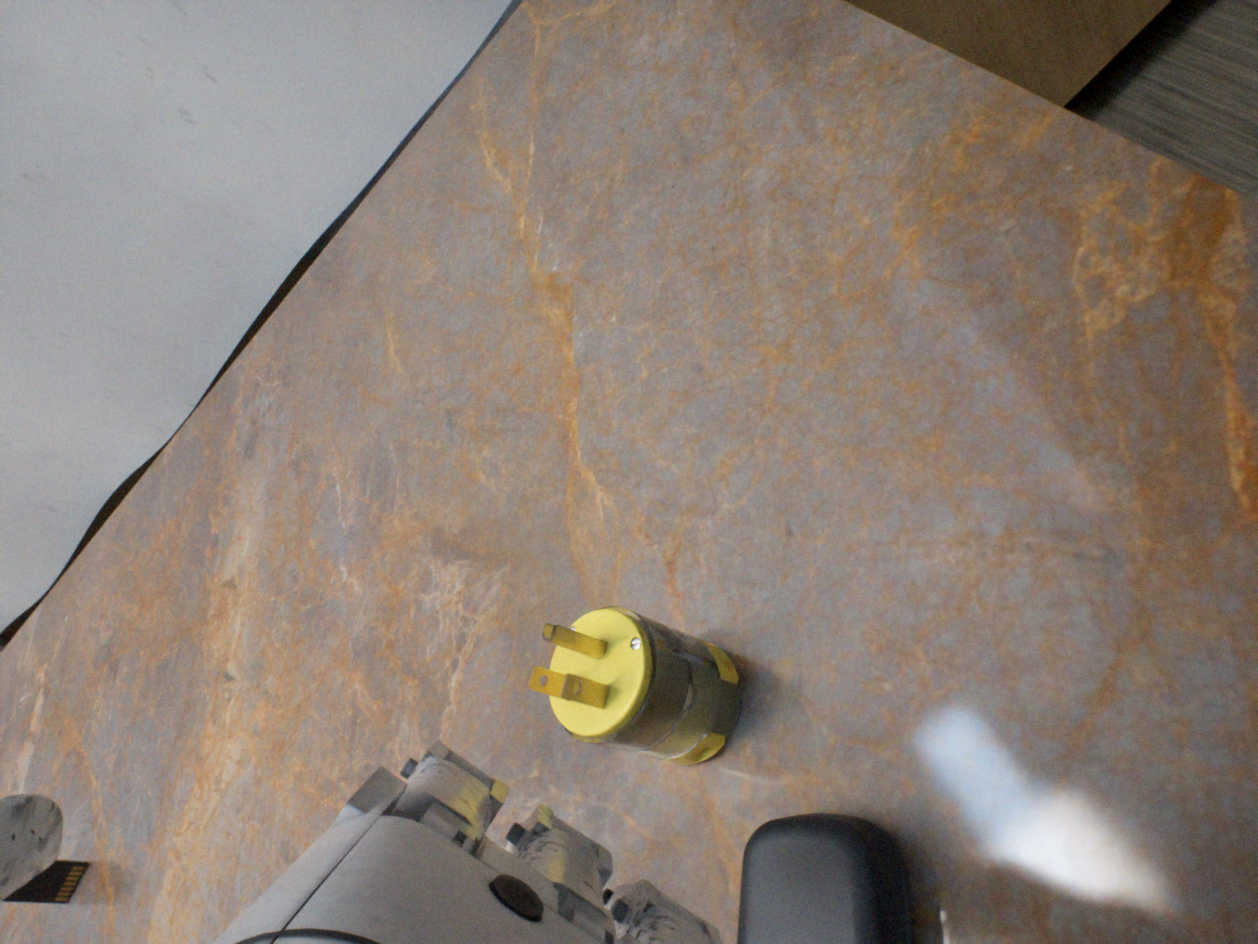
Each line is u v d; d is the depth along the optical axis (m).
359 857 0.079
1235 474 0.217
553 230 0.438
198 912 0.410
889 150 0.323
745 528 0.300
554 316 0.411
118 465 0.652
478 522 0.389
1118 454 0.235
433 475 0.423
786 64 0.376
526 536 0.367
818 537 0.282
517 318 0.429
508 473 0.389
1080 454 0.241
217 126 0.541
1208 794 0.197
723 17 0.416
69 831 0.515
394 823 0.089
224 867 0.410
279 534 0.493
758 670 0.277
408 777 0.146
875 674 0.254
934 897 0.223
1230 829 0.192
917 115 0.321
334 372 0.523
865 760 0.246
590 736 0.247
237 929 0.069
